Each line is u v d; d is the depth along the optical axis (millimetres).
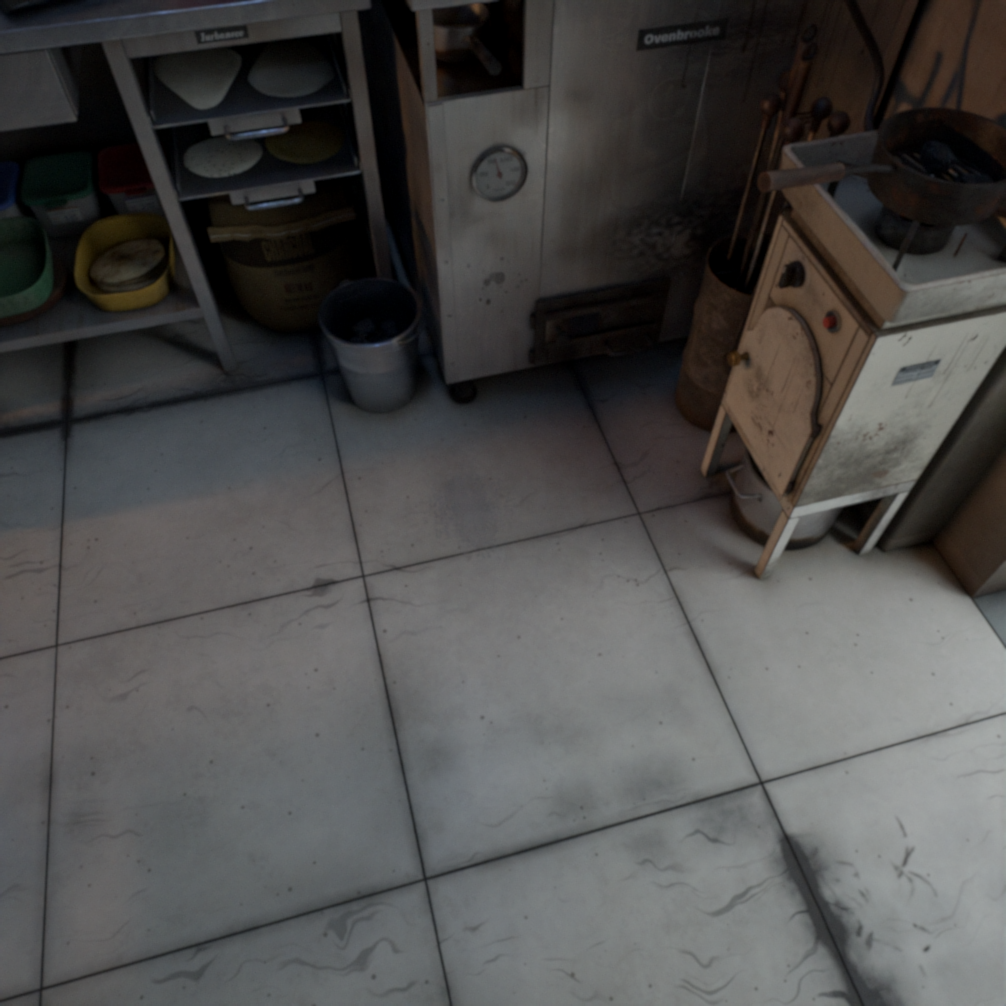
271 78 1626
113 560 1720
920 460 1472
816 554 1727
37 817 1416
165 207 1669
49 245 2012
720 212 1694
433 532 1760
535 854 1380
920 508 1602
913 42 1499
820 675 1568
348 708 1530
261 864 1372
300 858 1377
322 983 1271
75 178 1984
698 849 1385
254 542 1746
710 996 1260
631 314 1842
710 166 1599
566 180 1539
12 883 1355
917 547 1736
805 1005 1253
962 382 1308
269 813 1420
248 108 1569
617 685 1556
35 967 1284
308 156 1735
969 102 1406
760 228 1688
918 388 1288
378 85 1912
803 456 1405
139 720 1517
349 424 1939
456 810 1422
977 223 1242
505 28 1407
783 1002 1256
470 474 1852
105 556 1726
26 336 1824
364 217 2080
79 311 1872
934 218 1110
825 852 1382
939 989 1265
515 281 1695
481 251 1614
